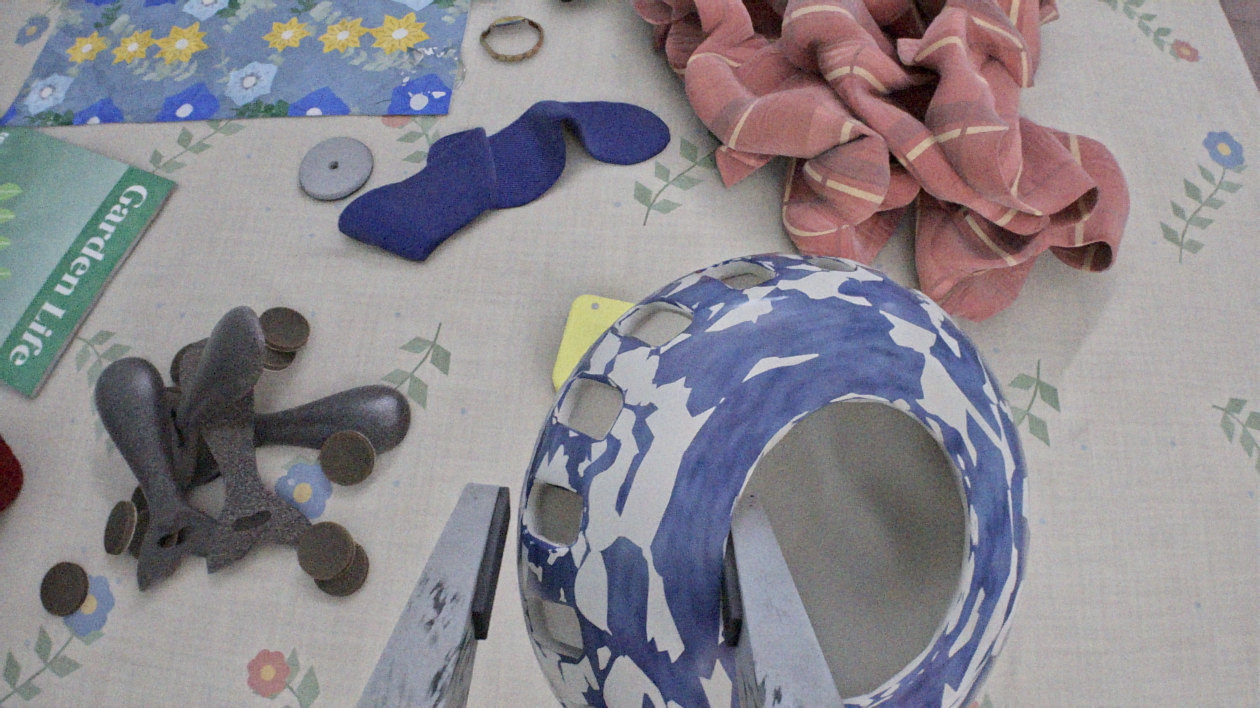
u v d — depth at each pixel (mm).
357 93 584
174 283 517
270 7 628
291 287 514
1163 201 544
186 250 529
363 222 515
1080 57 605
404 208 523
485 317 503
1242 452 470
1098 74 598
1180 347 497
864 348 147
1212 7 642
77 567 427
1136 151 562
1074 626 428
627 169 553
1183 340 499
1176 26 624
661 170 554
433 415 476
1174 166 555
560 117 525
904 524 208
